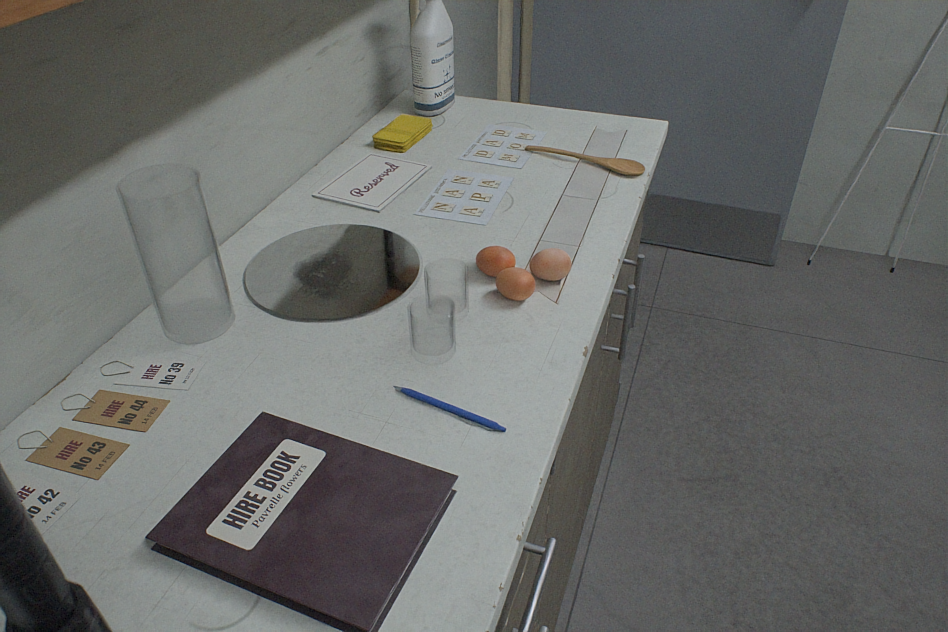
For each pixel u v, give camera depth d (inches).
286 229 44.64
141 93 35.52
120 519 27.58
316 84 50.36
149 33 35.27
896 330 93.65
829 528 69.62
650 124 57.18
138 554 26.36
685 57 93.49
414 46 55.48
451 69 58.33
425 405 32.37
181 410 32.21
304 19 47.47
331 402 32.56
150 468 29.57
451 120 58.04
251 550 25.57
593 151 53.15
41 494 28.49
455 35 110.10
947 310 96.98
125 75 34.37
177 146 38.59
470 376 33.88
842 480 74.24
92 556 26.30
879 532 69.23
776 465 75.86
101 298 35.62
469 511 27.79
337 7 51.02
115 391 33.21
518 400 32.59
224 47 40.61
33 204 31.01
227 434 31.04
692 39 91.98
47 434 31.10
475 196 47.67
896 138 98.24
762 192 99.70
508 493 28.46
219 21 39.81
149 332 36.63
